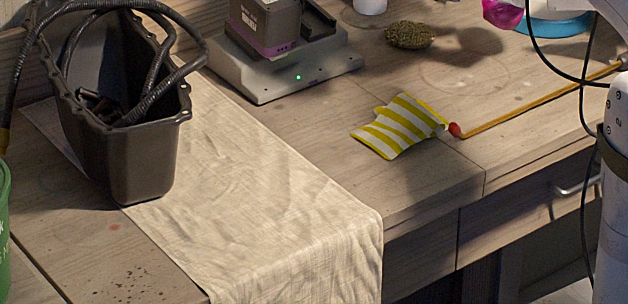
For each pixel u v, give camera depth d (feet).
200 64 6.248
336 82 7.163
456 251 6.755
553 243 11.362
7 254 5.386
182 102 6.008
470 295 9.697
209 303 5.508
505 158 6.525
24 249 5.776
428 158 6.506
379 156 6.510
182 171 6.333
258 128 6.705
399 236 6.171
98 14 6.696
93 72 6.688
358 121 6.803
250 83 6.973
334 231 5.912
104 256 5.730
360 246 5.973
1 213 5.259
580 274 11.493
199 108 6.866
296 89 7.028
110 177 5.961
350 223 5.964
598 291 5.323
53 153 6.452
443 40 7.641
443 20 7.873
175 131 5.970
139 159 5.931
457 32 7.737
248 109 6.881
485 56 7.479
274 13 6.779
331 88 7.103
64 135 6.594
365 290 6.081
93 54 6.707
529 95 7.094
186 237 5.861
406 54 7.474
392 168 6.417
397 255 6.448
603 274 5.271
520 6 7.045
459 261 6.777
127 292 5.515
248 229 5.928
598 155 7.291
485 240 6.864
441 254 6.665
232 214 6.028
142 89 6.582
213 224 5.954
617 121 5.033
